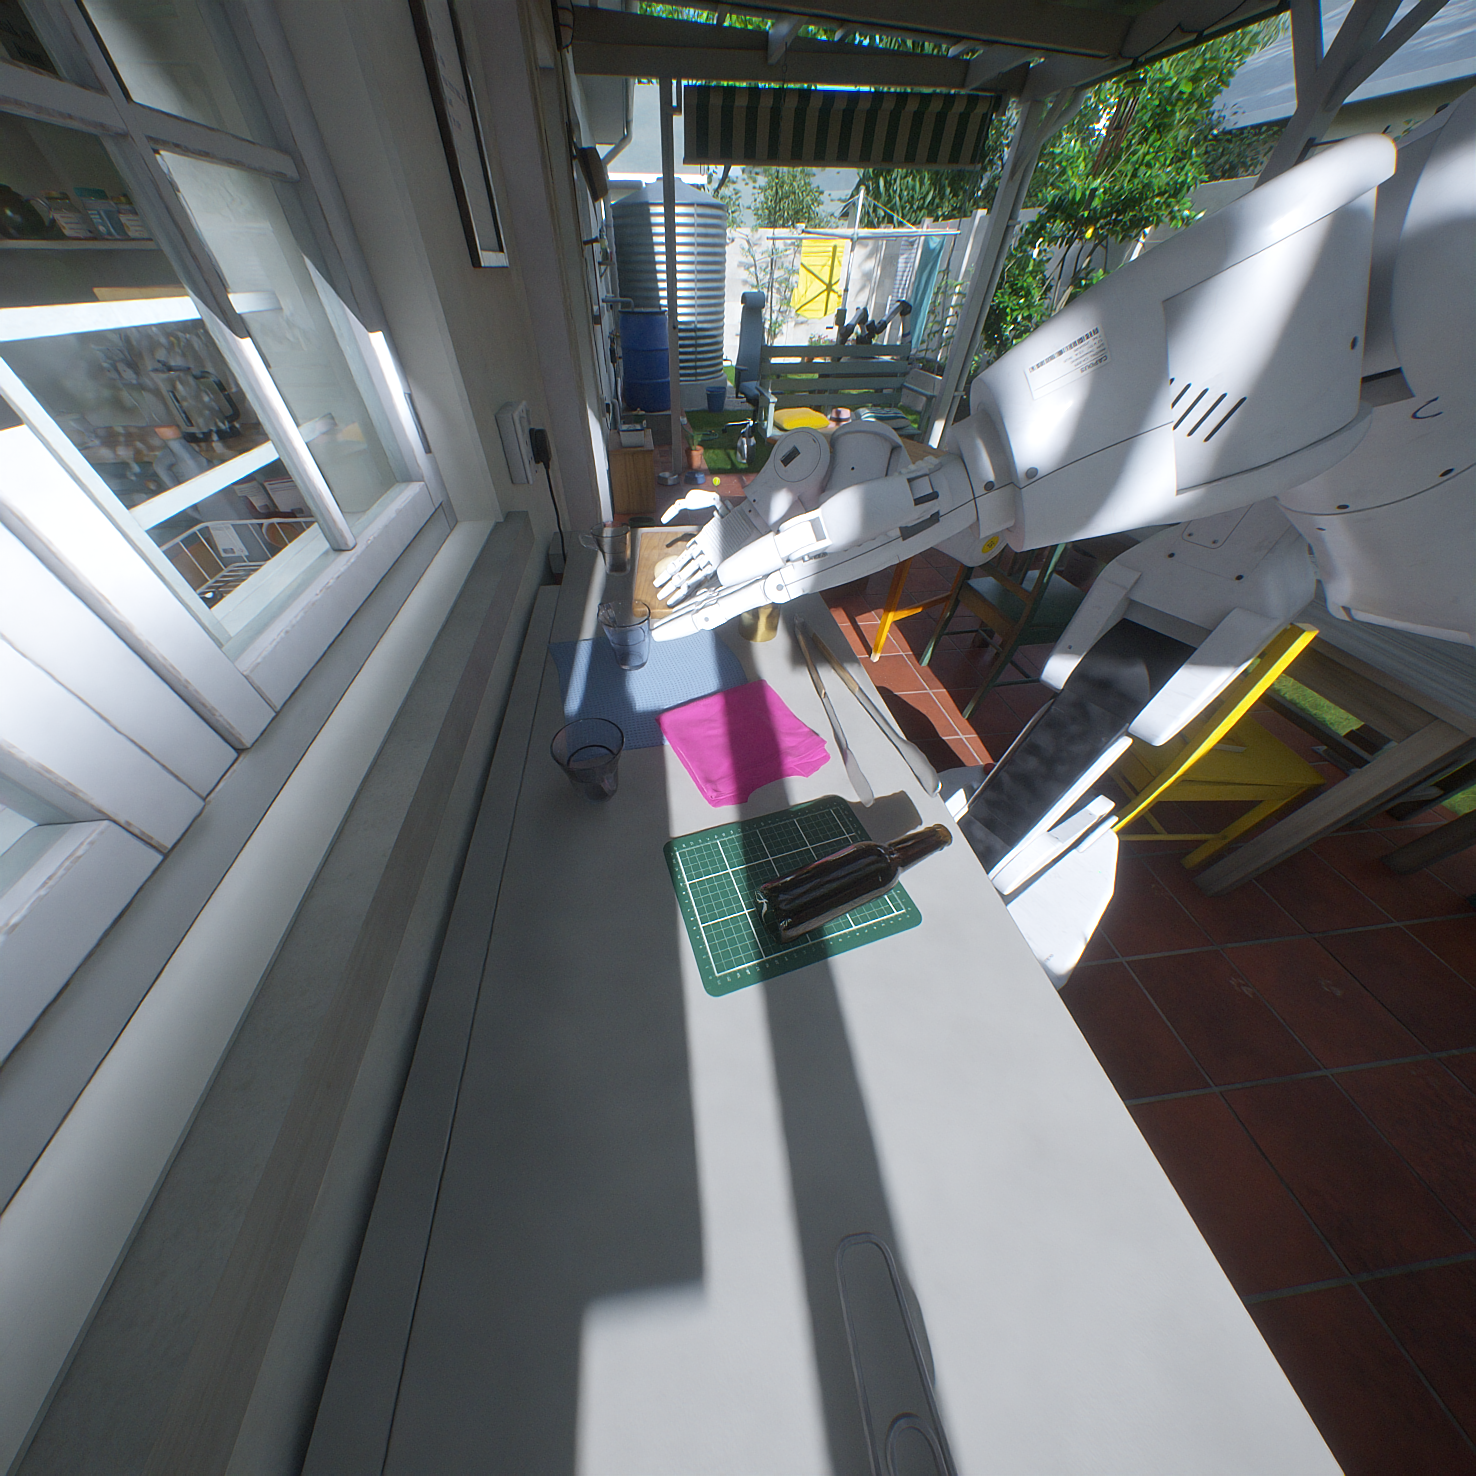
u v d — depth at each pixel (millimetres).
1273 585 557
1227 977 1293
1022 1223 334
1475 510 235
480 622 569
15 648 224
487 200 868
